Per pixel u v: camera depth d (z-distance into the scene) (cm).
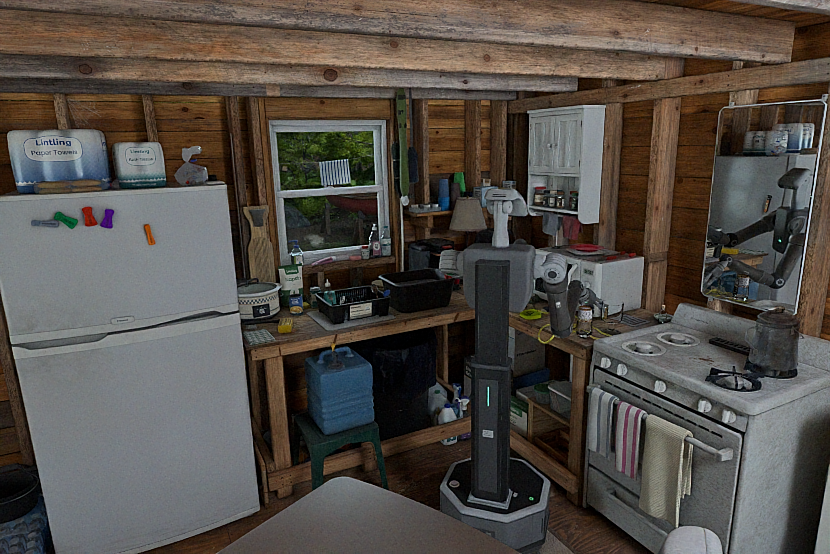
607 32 178.8
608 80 311.5
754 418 190.2
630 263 295.0
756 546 208.8
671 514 216.4
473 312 325.2
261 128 314.2
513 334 349.6
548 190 349.6
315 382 278.1
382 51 208.3
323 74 260.6
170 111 304.7
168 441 242.4
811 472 217.3
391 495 135.7
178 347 236.8
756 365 217.8
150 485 242.6
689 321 269.3
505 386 227.2
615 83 314.4
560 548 250.0
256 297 297.9
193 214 229.9
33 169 228.2
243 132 324.2
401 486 299.4
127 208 216.8
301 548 118.5
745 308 271.6
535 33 166.3
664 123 285.7
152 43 173.7
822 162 220.0
